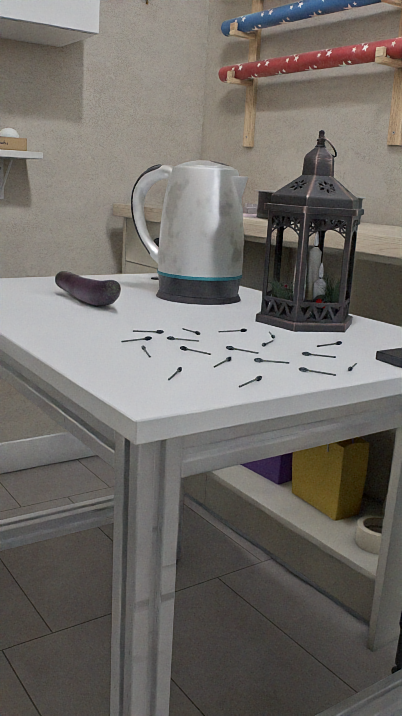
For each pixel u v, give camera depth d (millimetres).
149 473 640
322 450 1720
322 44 1866
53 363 773
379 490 1818
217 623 1539
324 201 985
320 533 1636
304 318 1025
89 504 1600
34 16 1701
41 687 1308
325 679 1376
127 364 787
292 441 741
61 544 1835
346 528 1668
